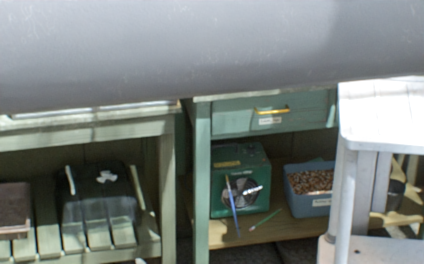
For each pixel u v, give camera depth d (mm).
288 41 373
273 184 3491
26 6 350
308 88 2890
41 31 353
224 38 368
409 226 3677
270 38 371
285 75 389
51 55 356
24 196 3332
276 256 3516
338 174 2475
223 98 2846
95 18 356
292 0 369
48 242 3132
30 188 3443
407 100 2243
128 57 363
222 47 368
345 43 380
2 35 351
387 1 377
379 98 2244
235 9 366
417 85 2304
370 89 2285
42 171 3489
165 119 2893
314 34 375
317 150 3697
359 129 2133
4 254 3078
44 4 351
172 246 3177
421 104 2229
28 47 354
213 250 3541
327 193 3265
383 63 395
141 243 3153
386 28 380
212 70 378
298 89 2884
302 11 371
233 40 369
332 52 383
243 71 382
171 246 3176
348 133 2113
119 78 371
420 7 381
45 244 3123
